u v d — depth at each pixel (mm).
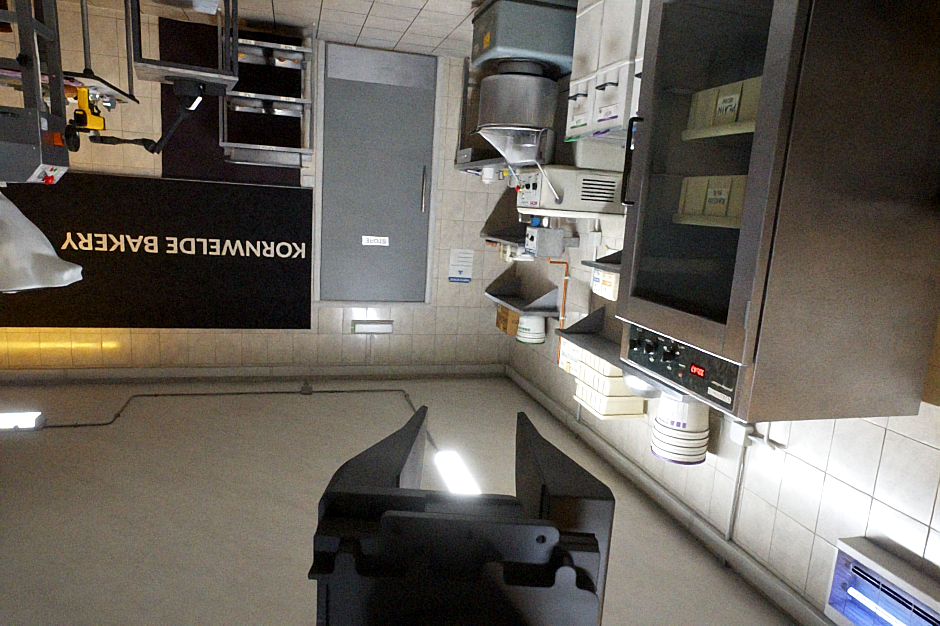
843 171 1716
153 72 3091
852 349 1855
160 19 4471
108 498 3122
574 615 169
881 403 1933
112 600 2373
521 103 3386
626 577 2751
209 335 5009
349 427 4305
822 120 1663
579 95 3103
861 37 1645
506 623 166
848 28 1628
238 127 4759
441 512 176
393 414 4626
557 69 3617
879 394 1923
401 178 5202
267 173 4884
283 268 5051
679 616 2507
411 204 5270
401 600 168
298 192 4967
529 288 5328
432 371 5576
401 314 5434
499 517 173
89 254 4631
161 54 4520
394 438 224
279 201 4940
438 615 165
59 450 3631
